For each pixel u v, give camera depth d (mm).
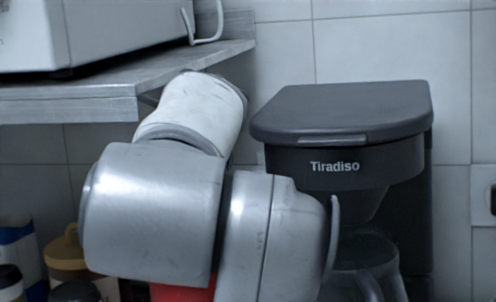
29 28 622
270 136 651
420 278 834
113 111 620
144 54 858
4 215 1159
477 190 913
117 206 368
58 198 1119
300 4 930
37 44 623
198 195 372
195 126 500
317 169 644
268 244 374
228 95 542
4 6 623
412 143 657
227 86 551
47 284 1148
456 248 950
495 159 906
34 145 1107
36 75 729
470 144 910
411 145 656
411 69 909
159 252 372
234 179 390
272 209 377
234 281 377
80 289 862
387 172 644
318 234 382
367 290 654
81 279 908
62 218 1126
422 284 832
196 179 377
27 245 1021
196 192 373
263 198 381
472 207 921
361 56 923
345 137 616
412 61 906
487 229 931
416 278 835
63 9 643
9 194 1145
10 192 1144
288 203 380
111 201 368
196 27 975
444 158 924
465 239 943
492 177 903
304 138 625
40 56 625
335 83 870
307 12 930
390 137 628
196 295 856
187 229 368
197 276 380
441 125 915
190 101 520
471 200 919
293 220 377
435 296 975
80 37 665
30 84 660
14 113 651
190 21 933
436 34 889
